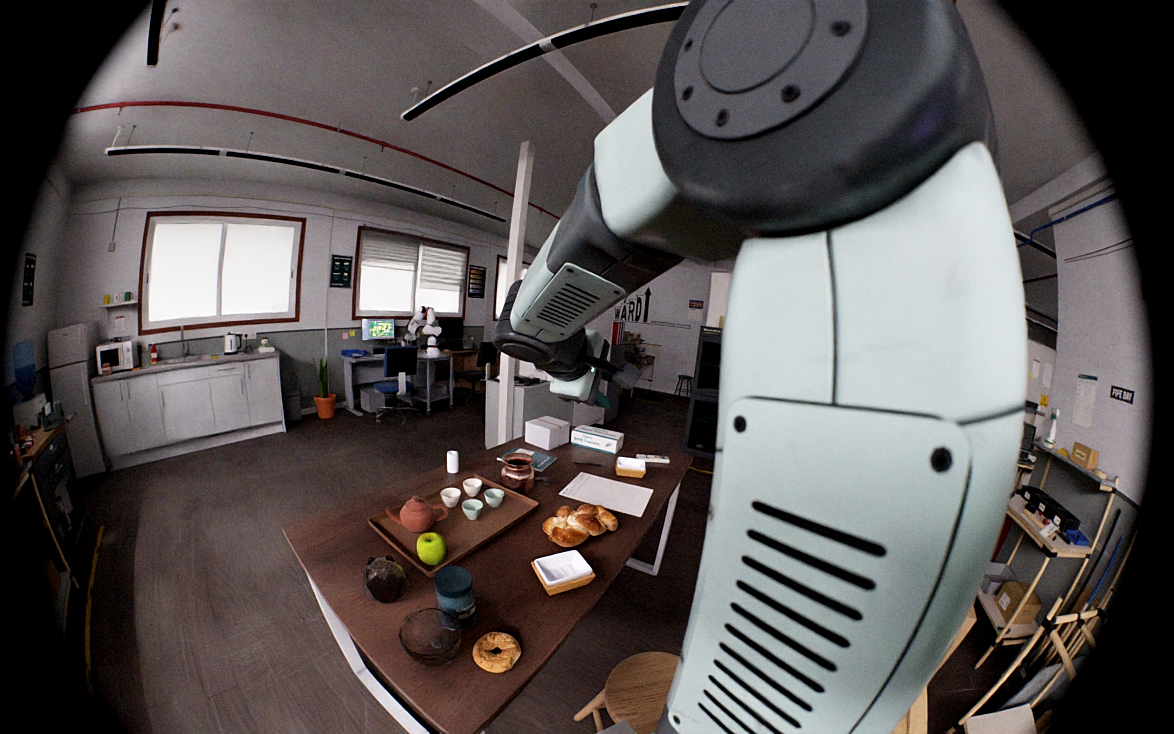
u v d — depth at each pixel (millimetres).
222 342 2418
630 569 1754
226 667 554
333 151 2137
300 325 3282
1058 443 561
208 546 1095
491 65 1176
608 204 133
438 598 528
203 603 754
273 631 855
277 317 2991
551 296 233
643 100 103
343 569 618
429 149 2445
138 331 1423
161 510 1093
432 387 4293
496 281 6201
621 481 1276
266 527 1475
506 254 6286
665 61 72
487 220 4960
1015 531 819
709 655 72
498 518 949
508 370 2799
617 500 1128
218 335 2359
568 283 211
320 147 1998
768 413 64
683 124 70
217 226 2047
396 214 4085
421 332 4993
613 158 126
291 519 1635
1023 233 845
